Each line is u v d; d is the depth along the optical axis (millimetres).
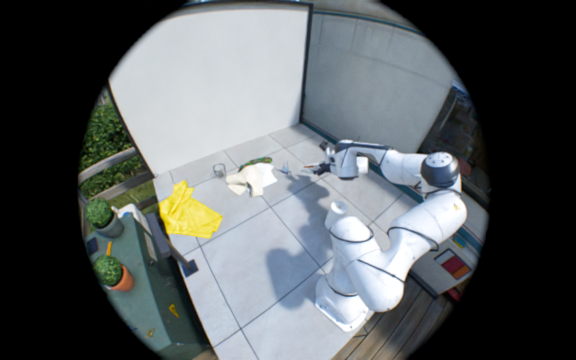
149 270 927
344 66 1347
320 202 1020
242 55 992
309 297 692
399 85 1100
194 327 1077
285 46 1106
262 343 580
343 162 784
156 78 805
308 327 620
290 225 912
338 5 1072
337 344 582
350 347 1216
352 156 773
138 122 872
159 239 500
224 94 1078
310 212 971
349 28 1161
